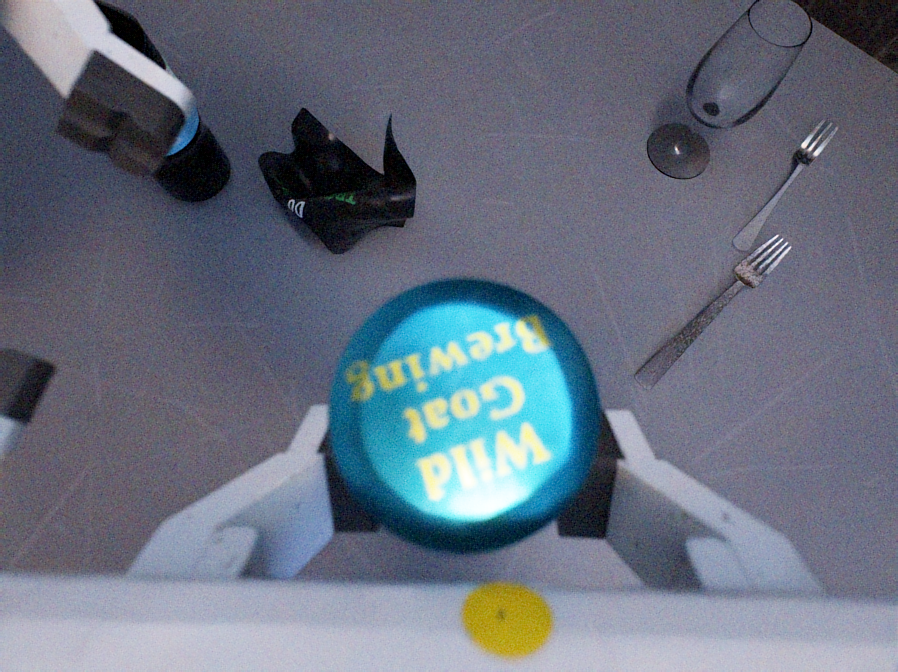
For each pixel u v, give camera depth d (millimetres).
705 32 550
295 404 423
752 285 467
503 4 548
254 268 454
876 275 479
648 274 469
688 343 447
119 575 54
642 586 396
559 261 469
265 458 410
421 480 59
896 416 442
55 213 460
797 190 501
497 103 513
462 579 392
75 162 475
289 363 432
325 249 462
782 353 454
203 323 438
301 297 449
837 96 534
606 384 439
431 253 465
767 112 525
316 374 431
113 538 390
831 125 524
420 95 512
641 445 86
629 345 450
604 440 87
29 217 458
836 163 511
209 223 464
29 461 402
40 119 486
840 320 465
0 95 491
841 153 515
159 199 469
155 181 473
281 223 467
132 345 431
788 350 455
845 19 542
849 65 546
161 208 466
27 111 488
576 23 546
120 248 454
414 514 58
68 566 383
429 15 540
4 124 483
